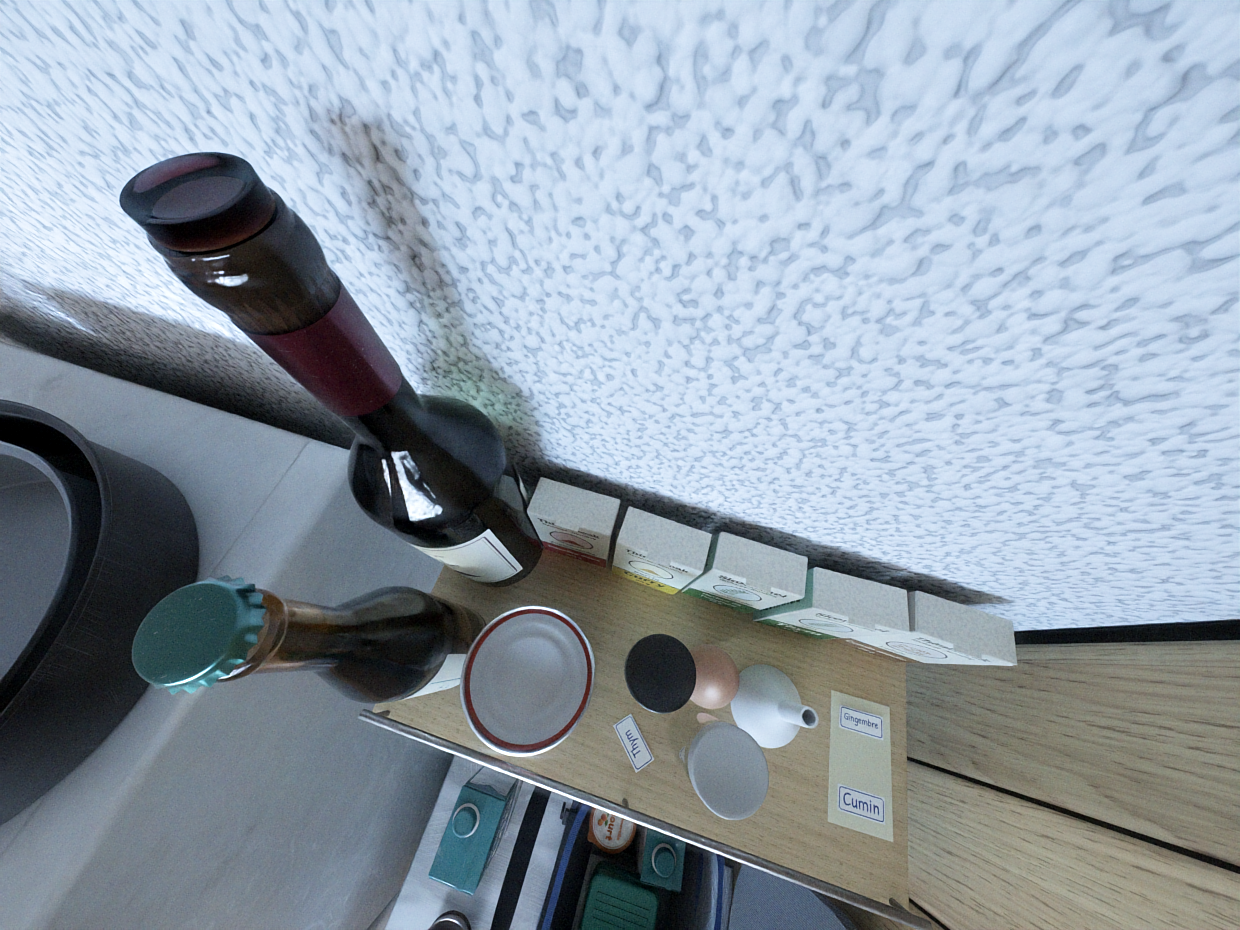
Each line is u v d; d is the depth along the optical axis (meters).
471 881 0.458
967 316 0.106
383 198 0.129
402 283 0.162
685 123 0.088
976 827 0.284
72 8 0.106
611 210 0.110
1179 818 0.193
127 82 0.120
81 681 0.193
